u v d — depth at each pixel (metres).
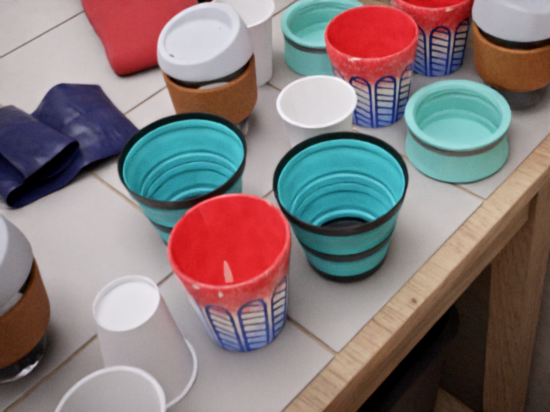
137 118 0.869
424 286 0.682
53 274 0.717
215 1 0.872
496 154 0.761
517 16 0.751
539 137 0.804
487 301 1.205
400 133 0.822
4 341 0.590
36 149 0.787
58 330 0.672
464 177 0.760
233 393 0.618
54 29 1.009
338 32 0.826
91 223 0.759
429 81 0.881
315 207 0.719
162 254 0.725
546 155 0.787
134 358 0.580
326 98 0.772
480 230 0.723
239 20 0.765
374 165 0.700
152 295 0.593
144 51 0.919
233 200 0.645
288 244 0.603
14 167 0.797
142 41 0.929
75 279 0.711
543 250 0.977
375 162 0.698
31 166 0.773
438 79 0.883
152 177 0.733
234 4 0.889
